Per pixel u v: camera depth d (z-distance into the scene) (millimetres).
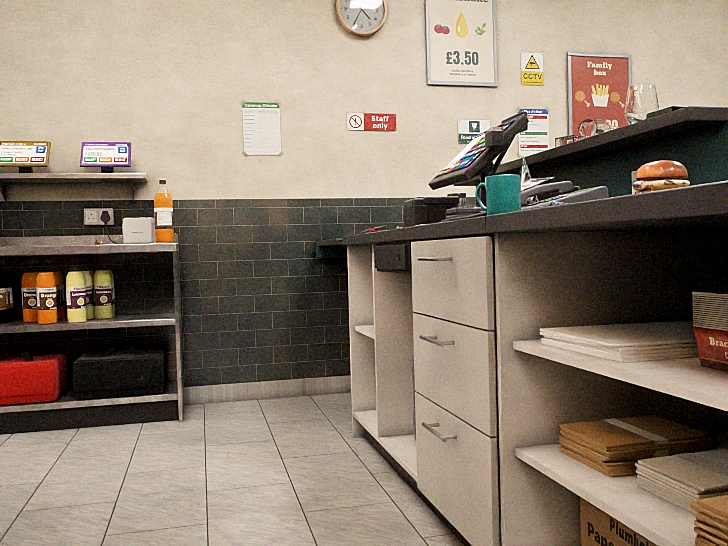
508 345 1522
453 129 4195
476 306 1589
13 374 3262
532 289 1533
